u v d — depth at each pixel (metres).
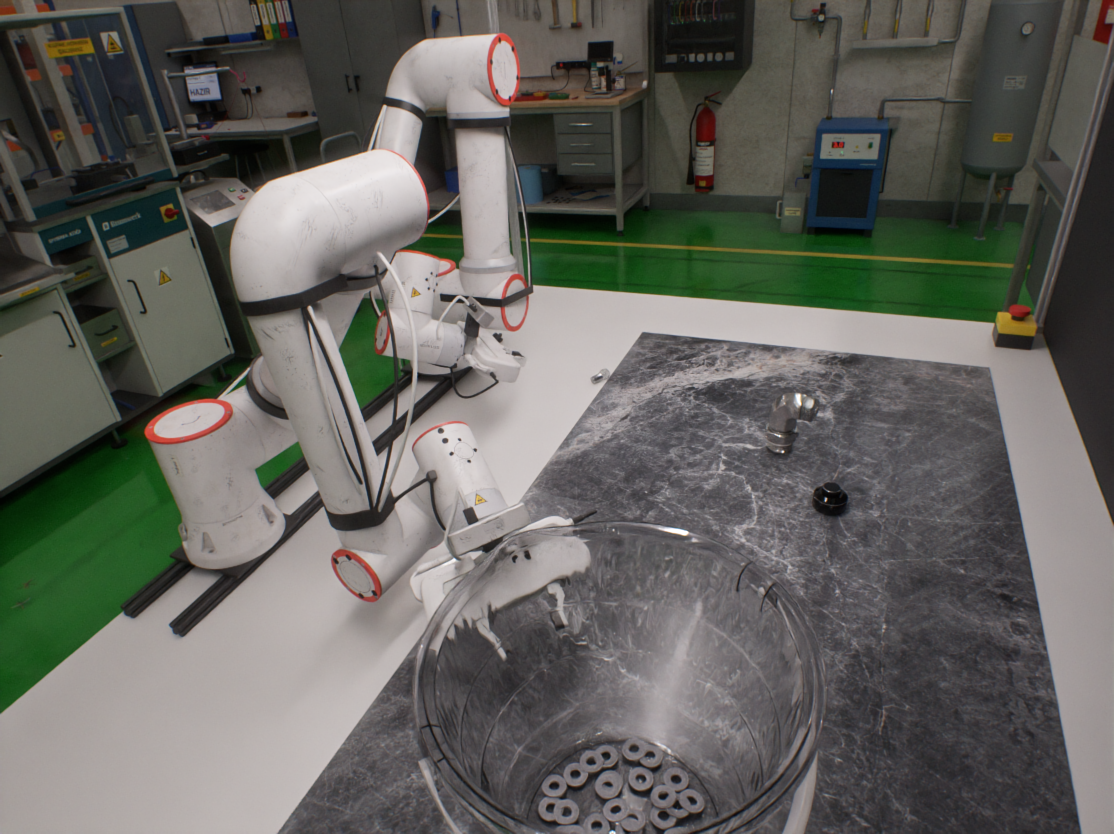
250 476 1.018
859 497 1.080
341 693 0.843
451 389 1.496
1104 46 1.972
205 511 0.981
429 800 0.716
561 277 4.332
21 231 2.495
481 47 1.187
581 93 4.977
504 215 1.342
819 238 4.612
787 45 4.619
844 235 4.629
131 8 5.847
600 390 1.435
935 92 4.433
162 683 0.874
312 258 0.700
